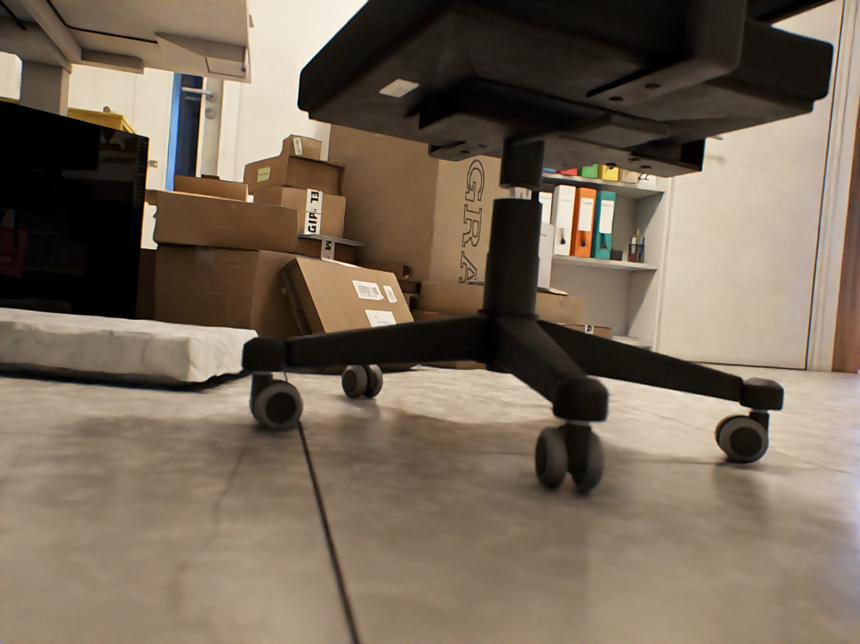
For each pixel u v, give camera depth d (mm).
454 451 746
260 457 637
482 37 656
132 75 3392
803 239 3742
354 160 2314
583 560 438
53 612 313
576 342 864
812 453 951
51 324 1034
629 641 332
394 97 866
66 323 1099
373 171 2258
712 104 784
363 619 329
